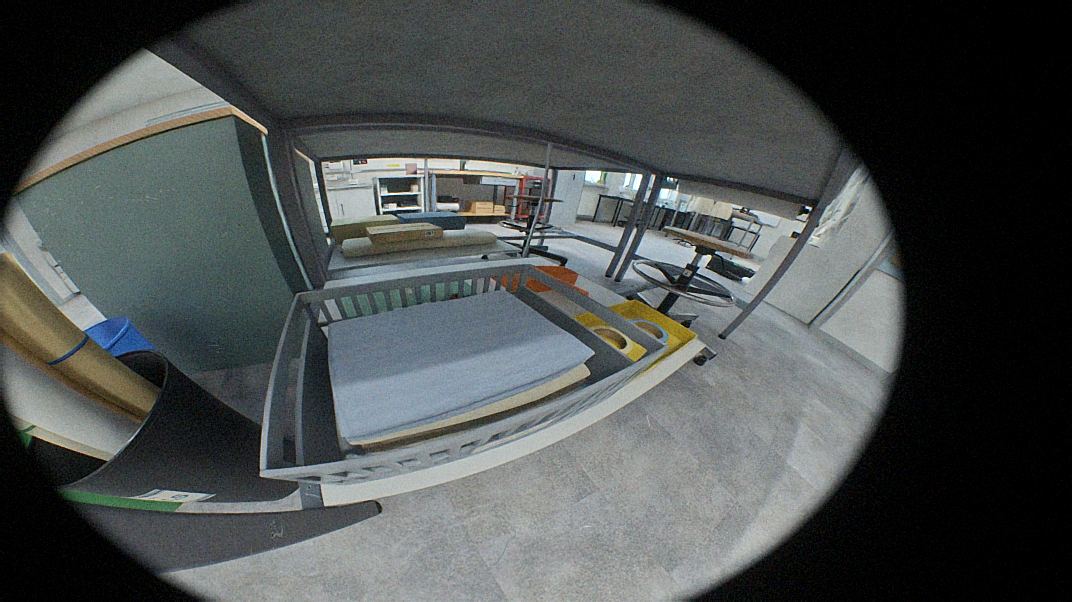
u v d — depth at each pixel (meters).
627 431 0.463
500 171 2.871
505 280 0.641
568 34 0.090
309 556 0.193
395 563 0.205
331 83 0.217
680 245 2.862
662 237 3.355
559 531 0.257
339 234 1.078
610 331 0.437
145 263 0.333
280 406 0.160
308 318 0.335
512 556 0.217
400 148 0.935
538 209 0.825
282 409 0.161
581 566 0.174
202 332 0.518
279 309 0.574
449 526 0.287
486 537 0.261
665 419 0.473
